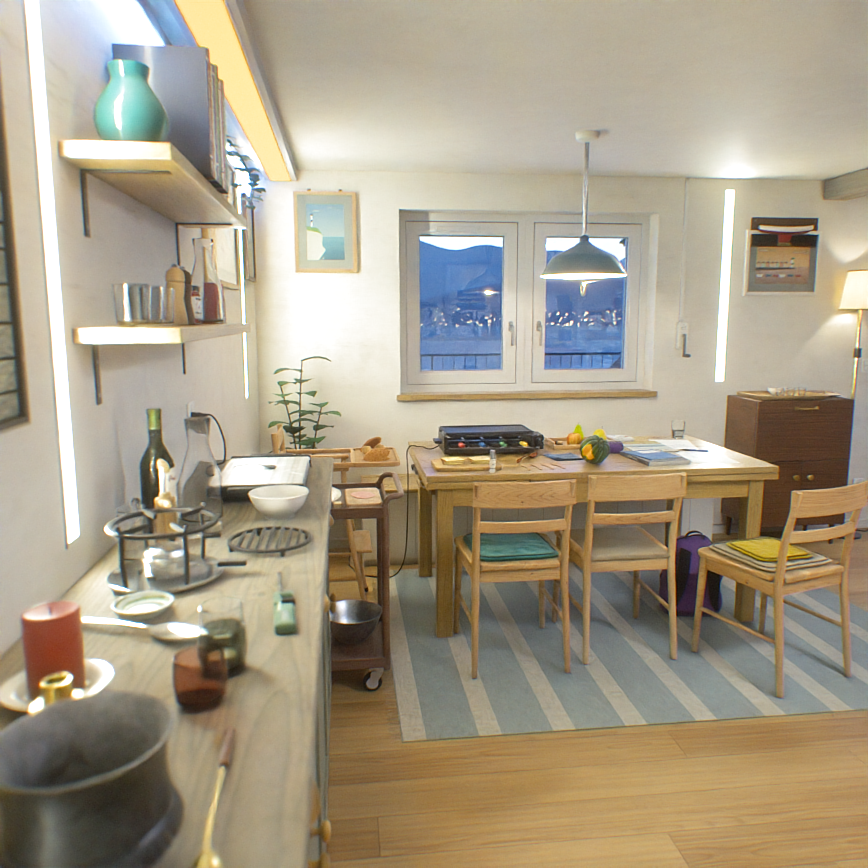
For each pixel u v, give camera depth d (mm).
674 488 2921
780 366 4730
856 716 2622
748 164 4094
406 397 4438
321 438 4056
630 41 2261
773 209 4570
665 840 2004
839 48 2325
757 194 4544
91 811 578
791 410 4394
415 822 2078
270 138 3197
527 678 2895
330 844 1992
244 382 3772
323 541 1614
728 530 4799
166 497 1538
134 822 603
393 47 2306
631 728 2549
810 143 3601
